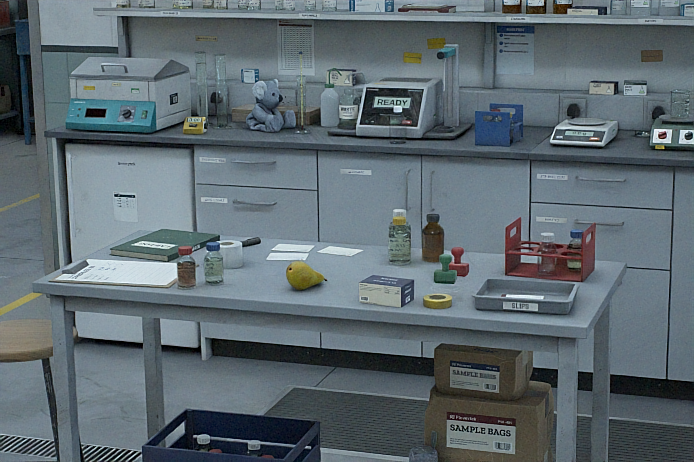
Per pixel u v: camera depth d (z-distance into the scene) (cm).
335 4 583.2
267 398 539.3
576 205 519.5
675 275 513.7
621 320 523.5
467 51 585.9
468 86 588.9
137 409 529.8
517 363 373.0
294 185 552.3
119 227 584.2
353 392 543.2
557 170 518.9
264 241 410.7
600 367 384.3
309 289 361.5
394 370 565.3
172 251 393.5
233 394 544.0
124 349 598.7
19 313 651.4
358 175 543.2
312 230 554.0
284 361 579.6
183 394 544.8
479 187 529.4
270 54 612.9
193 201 572.9
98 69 577.4
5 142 1090.1
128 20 630.2
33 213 851.1
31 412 528.3
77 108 576.4
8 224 824.2
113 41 636.5
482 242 533.6
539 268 376.1
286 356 578.8
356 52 600.7
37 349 396.7
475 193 530.4
